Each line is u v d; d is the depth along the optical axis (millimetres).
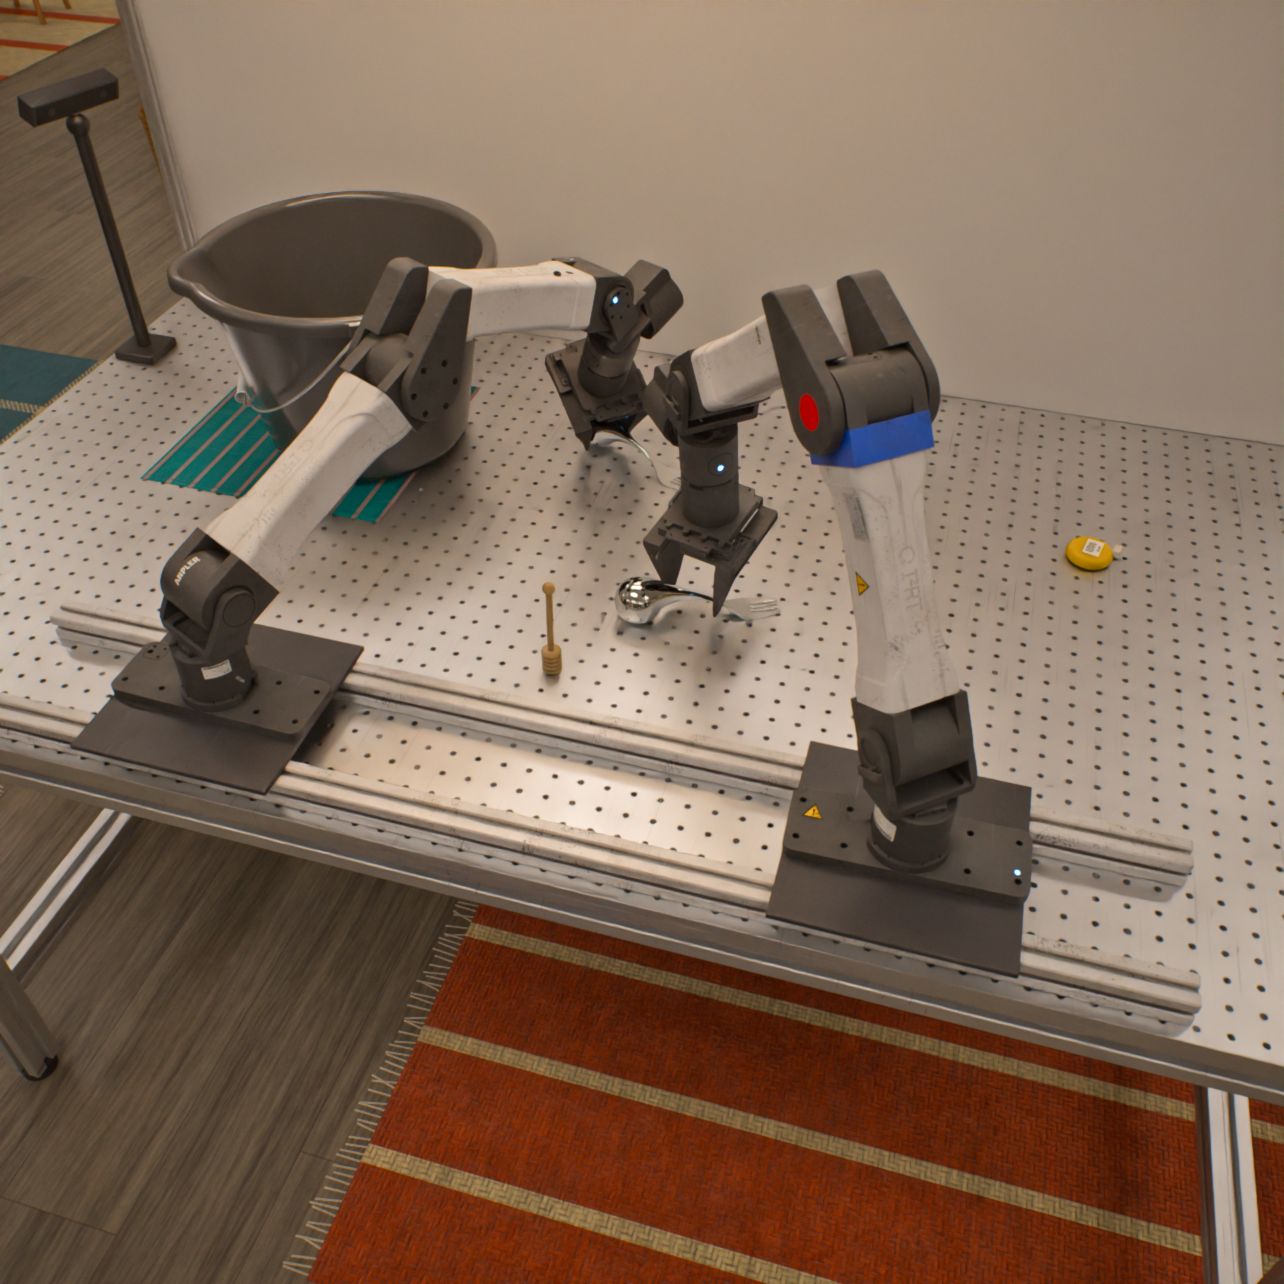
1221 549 1358
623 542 1364
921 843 949
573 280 1191
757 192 1491
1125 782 1103
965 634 1251
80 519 1392
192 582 1035
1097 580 1317
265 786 1048
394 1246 1578
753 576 1320
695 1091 1736
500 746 1133
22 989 1656
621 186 1536
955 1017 995
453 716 1144
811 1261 1566
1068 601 1291
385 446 1103
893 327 861
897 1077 1754
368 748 1130
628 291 1240
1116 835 1023
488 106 1516
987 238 1449
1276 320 1416
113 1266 1563
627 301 1247
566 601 1288
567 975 1876
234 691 1099
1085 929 986
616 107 1472
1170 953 969
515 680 1198
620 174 1526
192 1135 1691
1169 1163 1662
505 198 1592
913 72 1352
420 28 1476
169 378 1626
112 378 1625
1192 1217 1608
